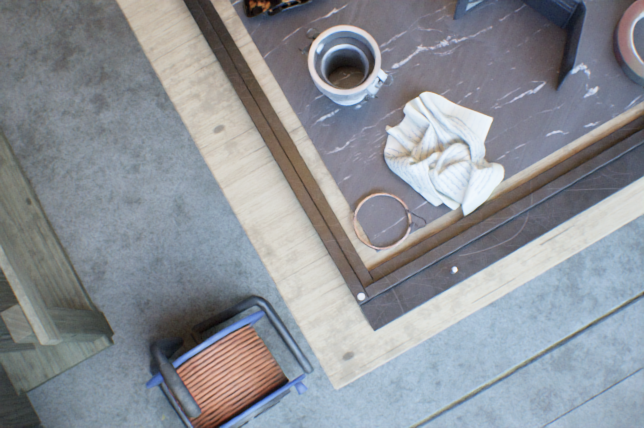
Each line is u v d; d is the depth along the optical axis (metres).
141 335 1.993
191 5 1.236
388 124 1.230
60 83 2.061
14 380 1.921
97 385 1.984
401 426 1.953
